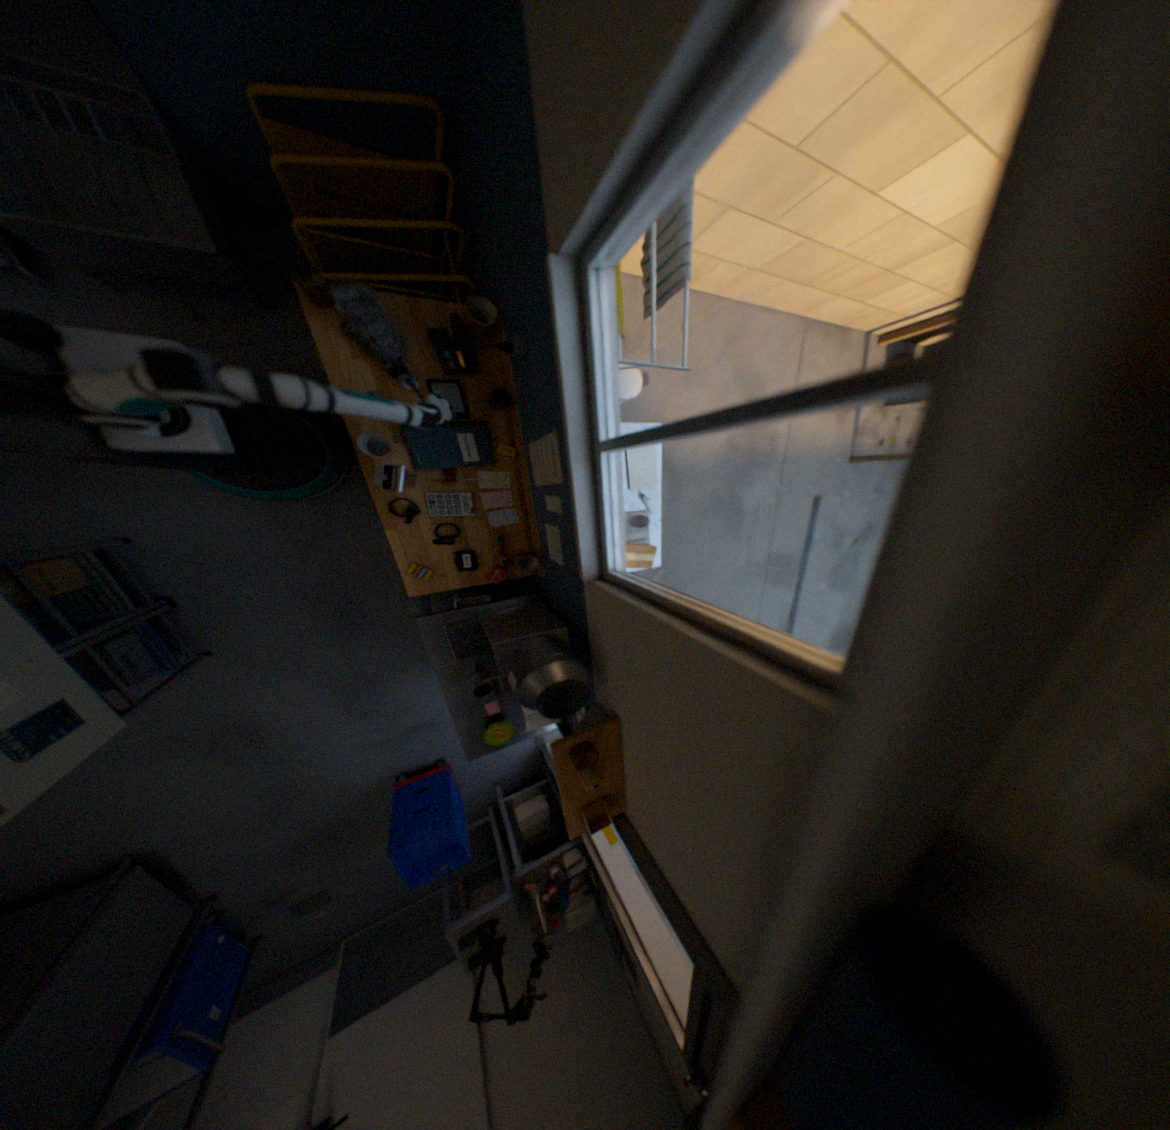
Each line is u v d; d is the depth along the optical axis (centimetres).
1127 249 5.9
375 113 99.2
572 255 73.2
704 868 89.4
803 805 52.7
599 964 265.3
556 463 105.2
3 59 81.9
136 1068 187.6
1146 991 26.4
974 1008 22.3
